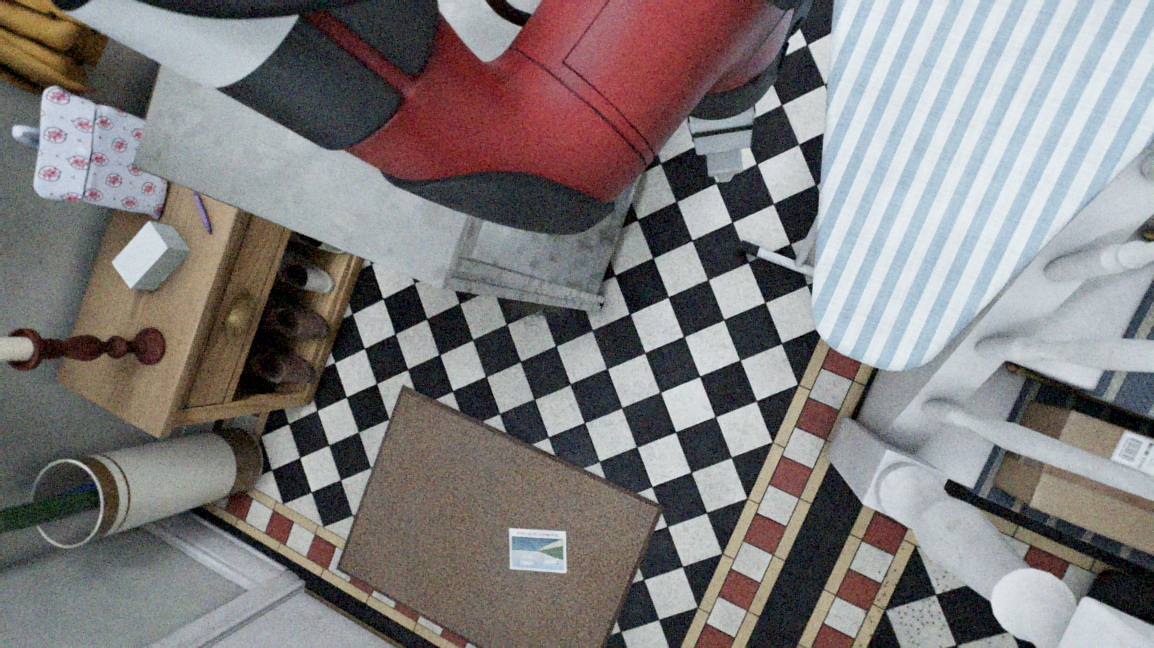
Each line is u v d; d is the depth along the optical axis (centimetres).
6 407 128.2
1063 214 53.6
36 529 145.6
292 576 172.7
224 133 76.0
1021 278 82.1
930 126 56.1
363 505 167.9
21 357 102.9
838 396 140.1
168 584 154.9
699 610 147.6
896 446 111.0
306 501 173.2
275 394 158.7
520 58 25.9
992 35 54.9
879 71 57.1
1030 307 84.1
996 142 54.8
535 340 157.2
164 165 78.1
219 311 129.5
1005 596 56.6
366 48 19.8
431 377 164.0
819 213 59.3
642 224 150.6
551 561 155.2
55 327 130.3
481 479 159.7
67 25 102.0
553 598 155.3
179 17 16.7
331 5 17.1
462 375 161.9
